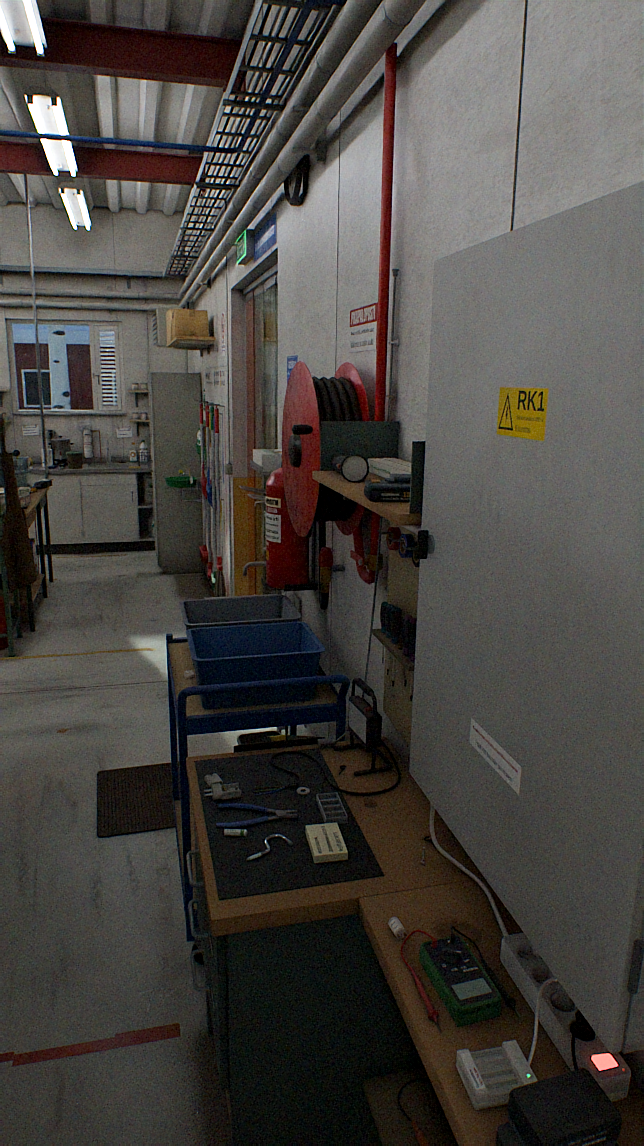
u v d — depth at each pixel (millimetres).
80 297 7941
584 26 1044
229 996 1415
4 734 3940
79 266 7864
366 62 1732
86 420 8264
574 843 838
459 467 1090
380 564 1979
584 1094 889
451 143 1488
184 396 6873
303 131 2270
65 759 3693
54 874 2829
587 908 818
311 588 2766
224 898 1408
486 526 1015
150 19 3590
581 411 787
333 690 2375
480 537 1035
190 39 3778
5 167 5561
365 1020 1510
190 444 6993
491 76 1314
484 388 1001
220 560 5432
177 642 2793
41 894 2717
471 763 1098
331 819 1648
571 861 846
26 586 5457
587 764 807
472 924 1352
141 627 5686
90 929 2547
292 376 2171
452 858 1514
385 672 2009
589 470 779
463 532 1088
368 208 2011
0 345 7867
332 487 1657
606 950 786
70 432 8254
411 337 1753
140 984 2317
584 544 794
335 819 1650
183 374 6822
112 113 4904
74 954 2433
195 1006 2238
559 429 830
